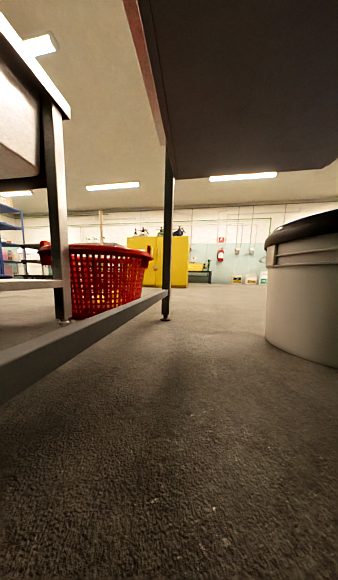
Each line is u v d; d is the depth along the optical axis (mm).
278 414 208
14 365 93
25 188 567
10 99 393
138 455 158
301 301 345
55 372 290
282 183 3605
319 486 137
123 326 562
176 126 379
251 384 266
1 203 2845
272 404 225
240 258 4739
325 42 241
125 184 3672
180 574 95
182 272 2424
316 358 334
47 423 190
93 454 158
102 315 196
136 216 5055
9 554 101
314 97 314
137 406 217
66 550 103
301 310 346
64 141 2567
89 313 660
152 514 119
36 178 556
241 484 137
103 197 4382
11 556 100
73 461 152
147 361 333
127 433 180
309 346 341
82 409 211
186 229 4871
